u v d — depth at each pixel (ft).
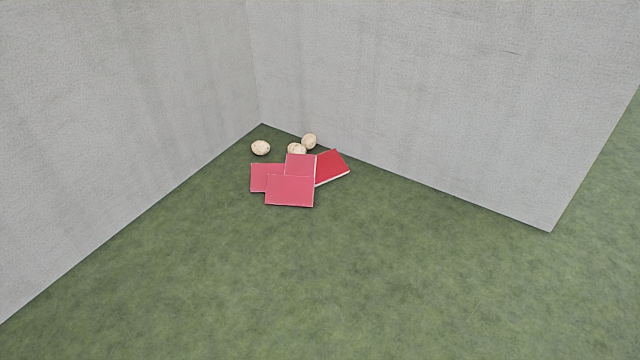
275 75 5.139
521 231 4.232
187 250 4.062
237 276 3.818
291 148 5.114
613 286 3.675
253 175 4.731
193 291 3.687
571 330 3.344
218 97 4.881
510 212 4.356
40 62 2.940
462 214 4.436
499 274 3.811
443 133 4.239
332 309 3.543
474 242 4.123
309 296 3.647
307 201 4.507
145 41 3.690
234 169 5.065
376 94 4.427
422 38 3.729
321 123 5.200
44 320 3.433
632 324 3.365
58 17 2.930
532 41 3.199
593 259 3.927
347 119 4.900
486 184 4.317
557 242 4.107
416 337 3.331
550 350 3.213
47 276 3.668
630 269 3.821
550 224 4.151
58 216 3.556
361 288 3.710
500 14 3.214
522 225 4.299
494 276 3.794
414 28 3.713
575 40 3.012
